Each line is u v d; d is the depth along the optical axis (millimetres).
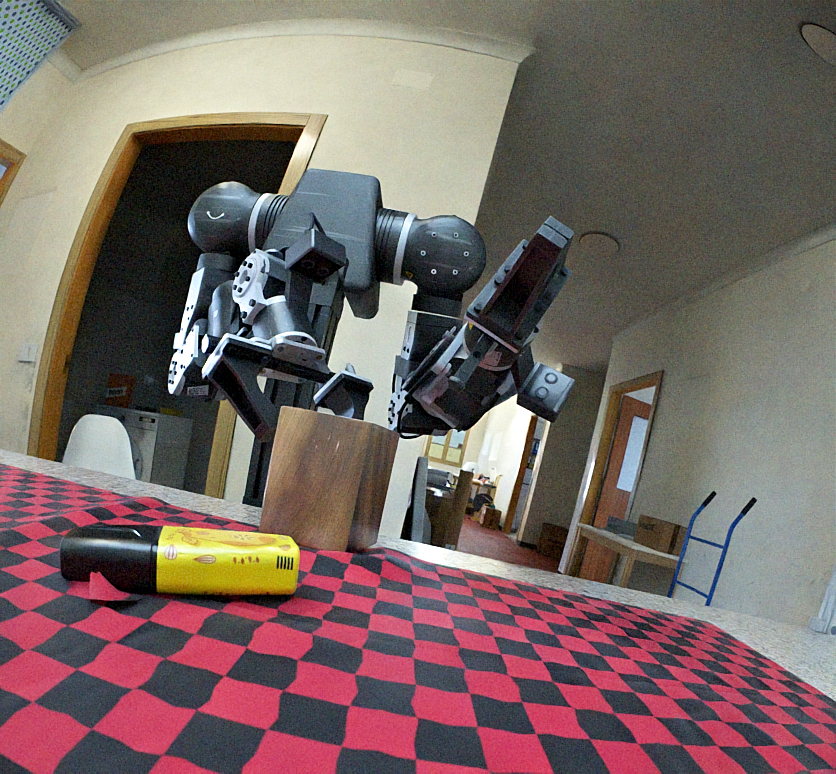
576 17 855
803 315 1768
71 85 889
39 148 1007
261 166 2355
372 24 1055
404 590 278
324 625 195
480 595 309
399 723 135
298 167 1240
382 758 116
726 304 2482
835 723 190
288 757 105
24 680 91
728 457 2374
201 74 1073
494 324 273
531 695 175
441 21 1024
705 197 1759
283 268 370
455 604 275
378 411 1461
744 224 1826
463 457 11979
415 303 522
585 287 3437
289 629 176
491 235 2971
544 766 127
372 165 1272
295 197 427
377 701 145
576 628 282
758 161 1289
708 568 2404
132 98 1046
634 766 134
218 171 2401
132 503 299
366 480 314
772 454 1998
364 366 1427
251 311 352
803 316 1768
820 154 984
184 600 175
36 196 1096
